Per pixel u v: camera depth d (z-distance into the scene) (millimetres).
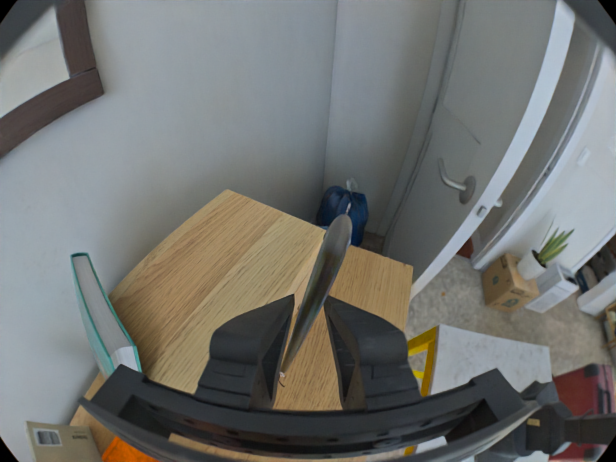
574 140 405
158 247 249
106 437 110
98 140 174
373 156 1152
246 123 482
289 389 231
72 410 123
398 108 888
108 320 110
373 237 1540
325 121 1054
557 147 523
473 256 1363
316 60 677
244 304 204
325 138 1159
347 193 1169
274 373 83
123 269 274
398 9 520
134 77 180
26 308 92
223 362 59
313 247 262
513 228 943
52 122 99
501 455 121
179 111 289
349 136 1127
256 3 287
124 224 261
